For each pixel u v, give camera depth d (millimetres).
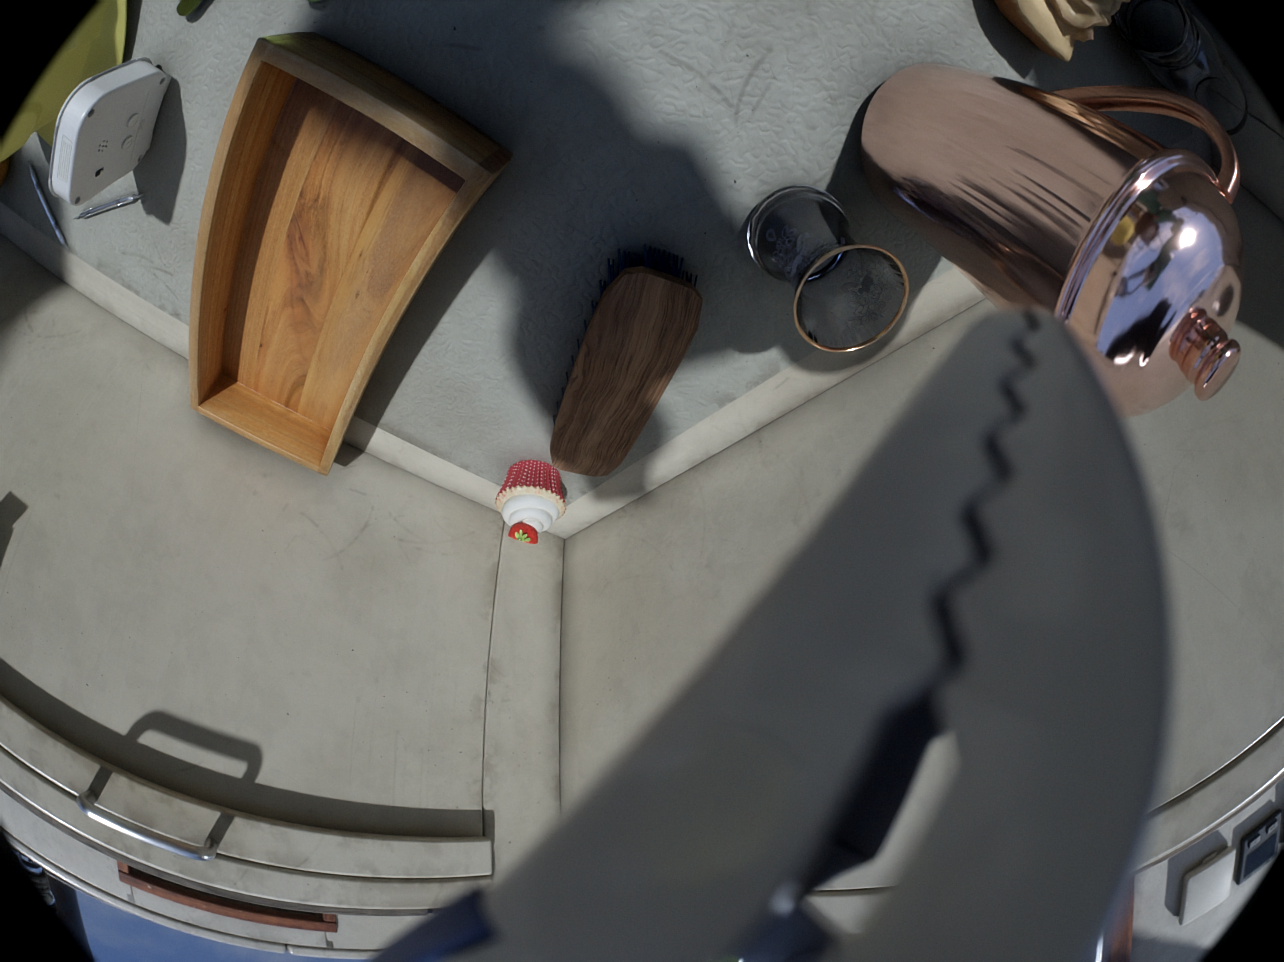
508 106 158
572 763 371
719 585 346
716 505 385
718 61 144
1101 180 53
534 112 163
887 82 133
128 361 181
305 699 238
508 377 315
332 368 271
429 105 137
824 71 143
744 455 385
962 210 115
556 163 188
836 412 330
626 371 266
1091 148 53
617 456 337
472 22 115
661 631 369
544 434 372
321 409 304
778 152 186
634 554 435
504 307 263
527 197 203
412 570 365
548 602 473
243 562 241
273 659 231
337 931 334
